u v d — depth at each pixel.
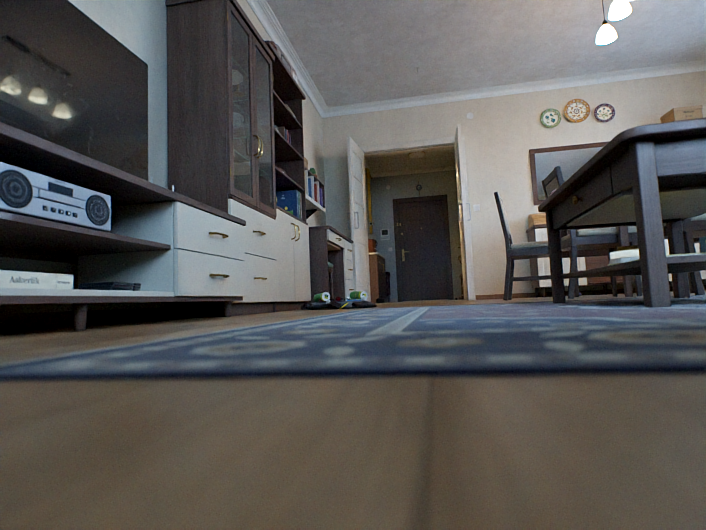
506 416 0.182
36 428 0.196
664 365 0.262
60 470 0.142
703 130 1.055
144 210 1.727
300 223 3.777
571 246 3.053
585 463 0.129
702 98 5.372
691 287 3.226
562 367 0.271
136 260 1.716
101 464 0.146
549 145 5.665
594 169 1.352
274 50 3.340
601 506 0.103
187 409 0.220
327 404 0.218
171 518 0.106
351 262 5.072
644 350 0.337
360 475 0.127
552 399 0.208
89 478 0.134
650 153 1.090
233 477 0.130
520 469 0.126
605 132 5.550
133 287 1.528
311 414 0.199
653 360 0.289
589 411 0.184
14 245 1.435
